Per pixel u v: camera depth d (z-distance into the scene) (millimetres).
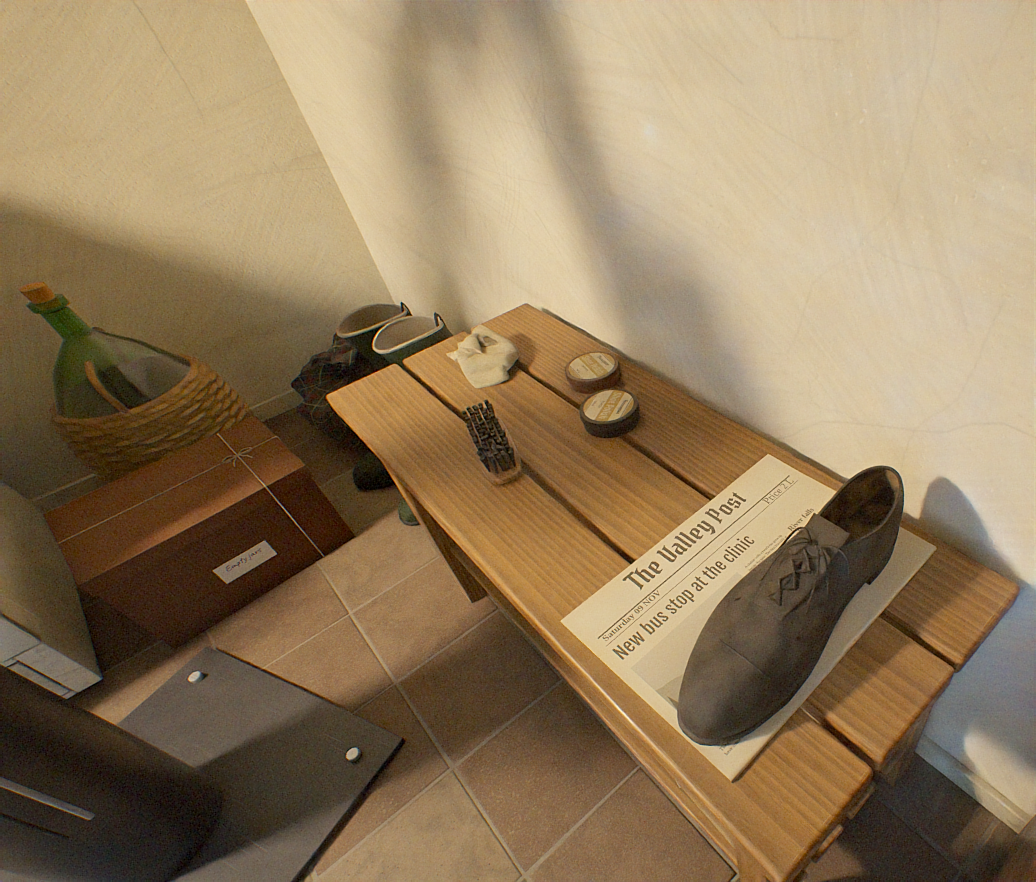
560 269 902
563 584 592
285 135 1367
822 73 451
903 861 804
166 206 1291
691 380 810
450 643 1086
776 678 460
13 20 1064
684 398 787
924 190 444
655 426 751
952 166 421
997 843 812
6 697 657
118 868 782
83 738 724
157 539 1024
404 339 1188
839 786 446
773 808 439
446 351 908
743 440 722
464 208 1027
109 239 1258
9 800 661
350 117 1175
